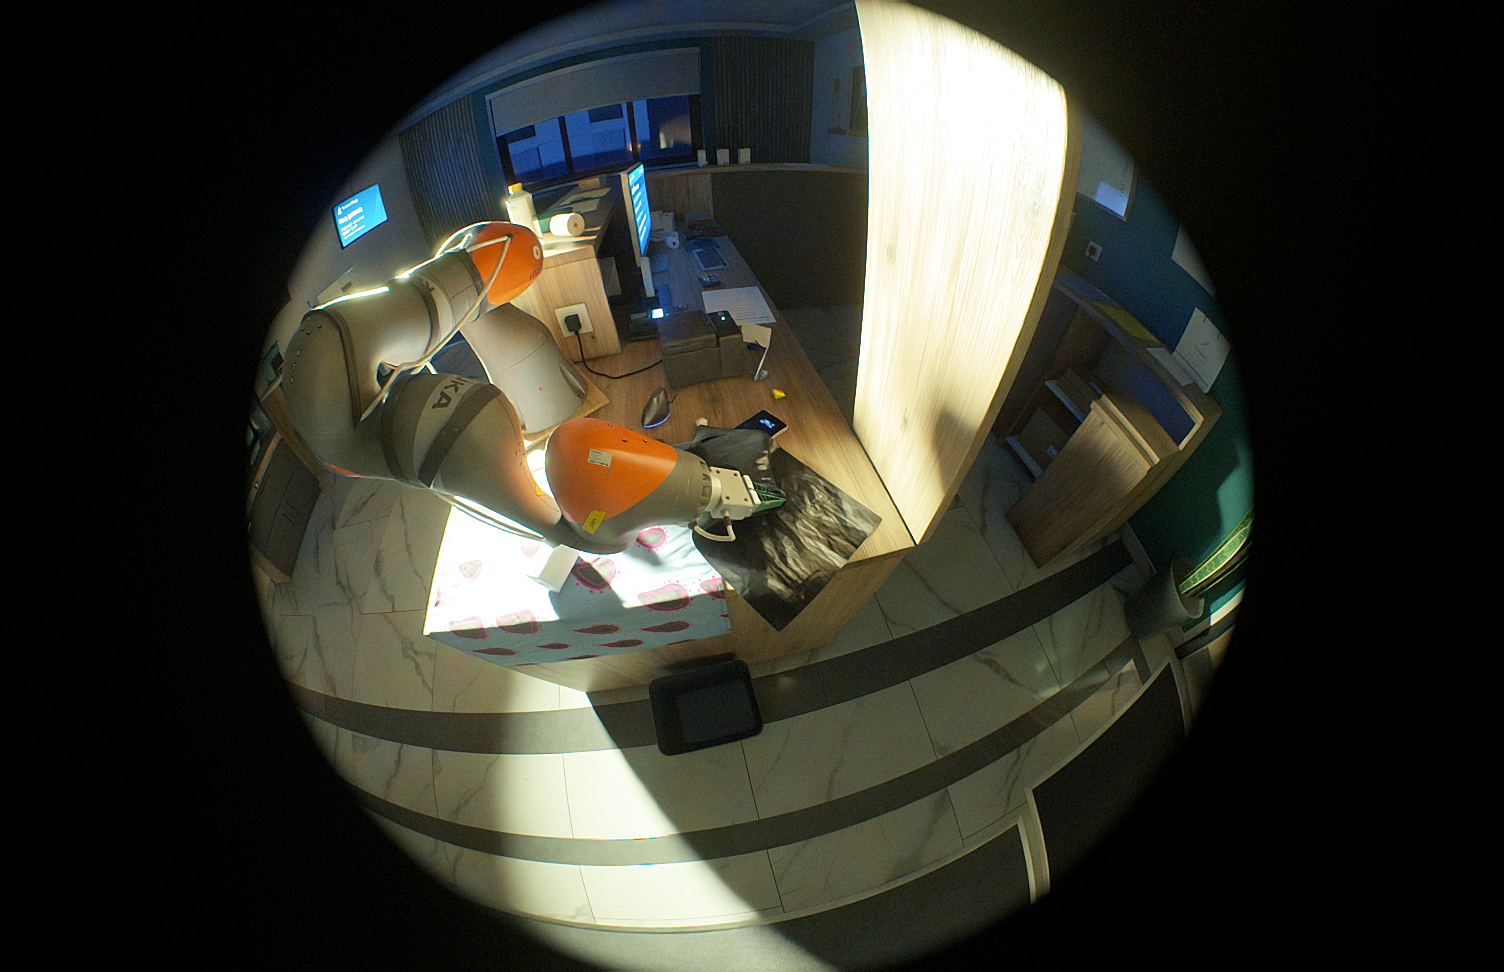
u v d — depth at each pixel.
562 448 0.340
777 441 0.736
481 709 0.989
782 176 1.871
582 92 2.533
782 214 2.076
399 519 1.484
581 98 2.593
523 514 0.379
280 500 1.143
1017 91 0.120
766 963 0.492
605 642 0.619
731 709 1.041
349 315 0.233
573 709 1.026
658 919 0.606
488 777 0.842
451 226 3.208
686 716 1.027
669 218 1.700
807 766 0.931
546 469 0.353
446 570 0.552
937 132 0.226
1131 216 0.813
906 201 0.324
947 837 0.740
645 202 1.314
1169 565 0.891
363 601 1.183
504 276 0.490
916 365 0.436
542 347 0.677
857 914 0.606
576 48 1.829
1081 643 1.074
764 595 0.541
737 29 2.034
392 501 1.558
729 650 0.892
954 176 0.240
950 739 0.943
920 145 0.257
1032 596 1.223
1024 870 0.575
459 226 3.253
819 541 0.590
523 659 0.633
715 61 2.545
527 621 0.502
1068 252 1.284
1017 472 1.623
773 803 0.865
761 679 1.103
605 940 0.514
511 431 0.355
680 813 0.843
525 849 0.704
